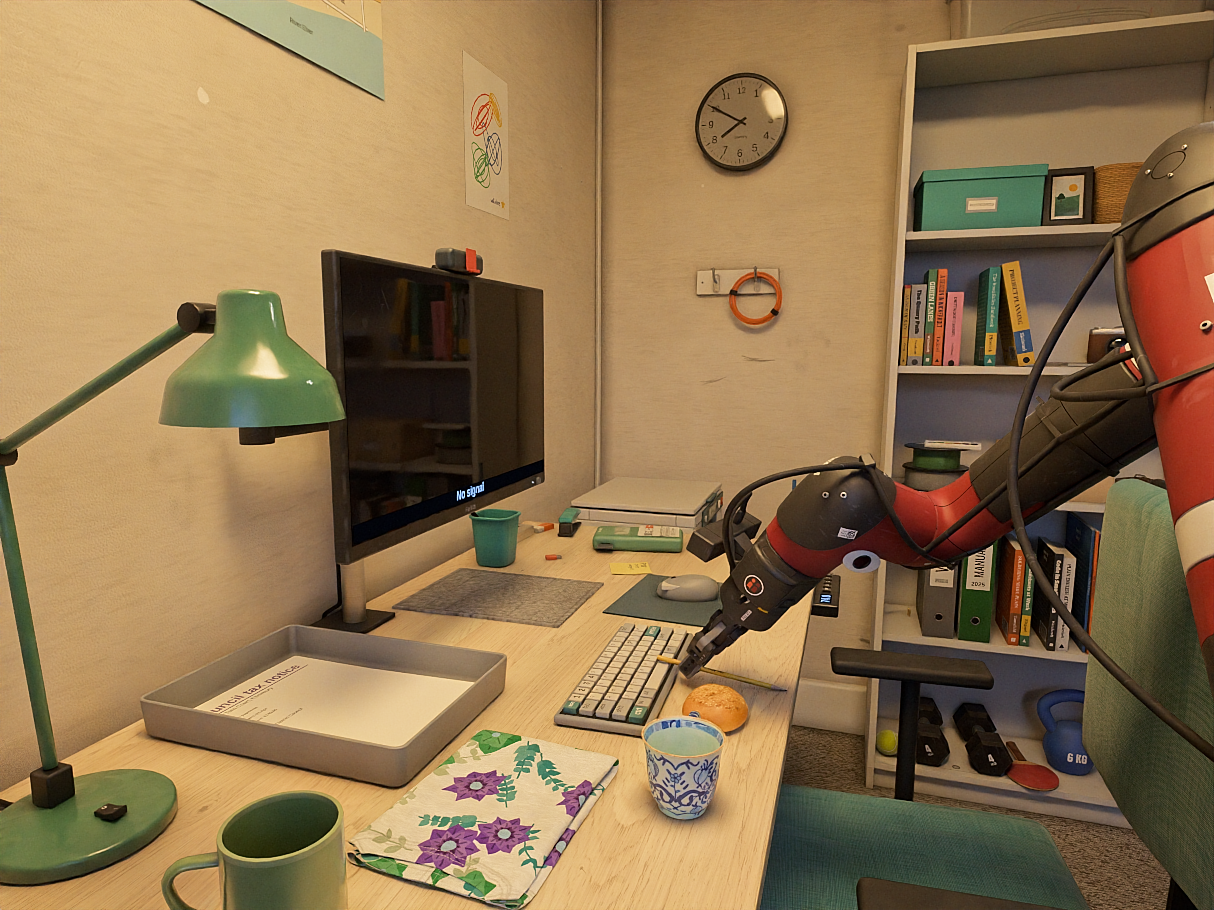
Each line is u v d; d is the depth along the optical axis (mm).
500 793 713
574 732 852
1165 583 826
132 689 893
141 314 880
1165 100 1876
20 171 747
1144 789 844
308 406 523
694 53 2243
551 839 641
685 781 676
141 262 877
